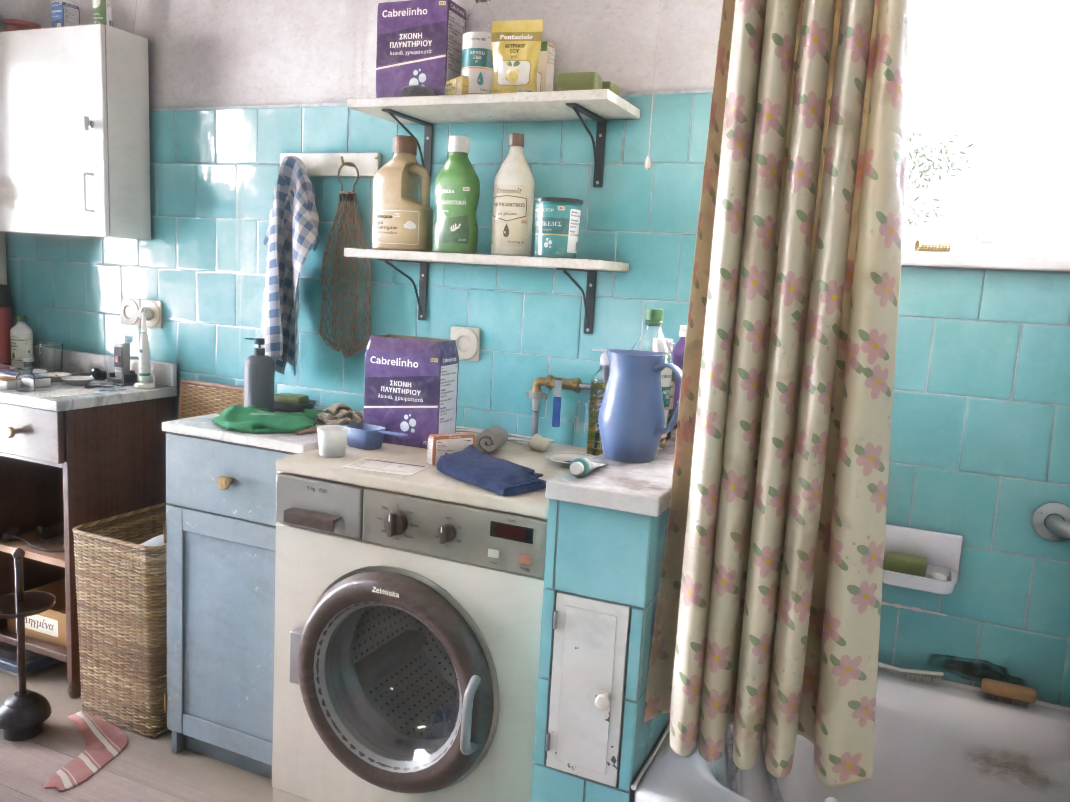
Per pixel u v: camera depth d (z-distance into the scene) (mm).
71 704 2402
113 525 2395
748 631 1256
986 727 1711
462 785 1639
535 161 2066
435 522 1591
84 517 2384
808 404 1187
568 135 2024
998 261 1659
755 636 1247
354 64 2253
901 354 1780
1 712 2199
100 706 2384
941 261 1699
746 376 1210
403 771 1648
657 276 1973
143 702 2243
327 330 2308
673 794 1360
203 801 2007
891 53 1097
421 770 1628
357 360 2345
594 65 1988
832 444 1324
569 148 2027
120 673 2265
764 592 1239
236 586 2023
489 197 2126
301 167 2277
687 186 1922
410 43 2031
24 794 2002
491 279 2149
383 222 2087
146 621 2198
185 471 2042
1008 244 1731
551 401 2118
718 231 1207
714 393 1226
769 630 1264
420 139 2188
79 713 2338
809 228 1180
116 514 2479
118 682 2271
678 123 1915
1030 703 1739
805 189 1158
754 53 1172
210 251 2516
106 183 2433
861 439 1176
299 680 1726
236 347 2516
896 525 1814
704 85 1890
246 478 1965
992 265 1664
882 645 1860
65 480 2328
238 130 2424
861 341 1154
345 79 2269
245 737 2057
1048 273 1657
